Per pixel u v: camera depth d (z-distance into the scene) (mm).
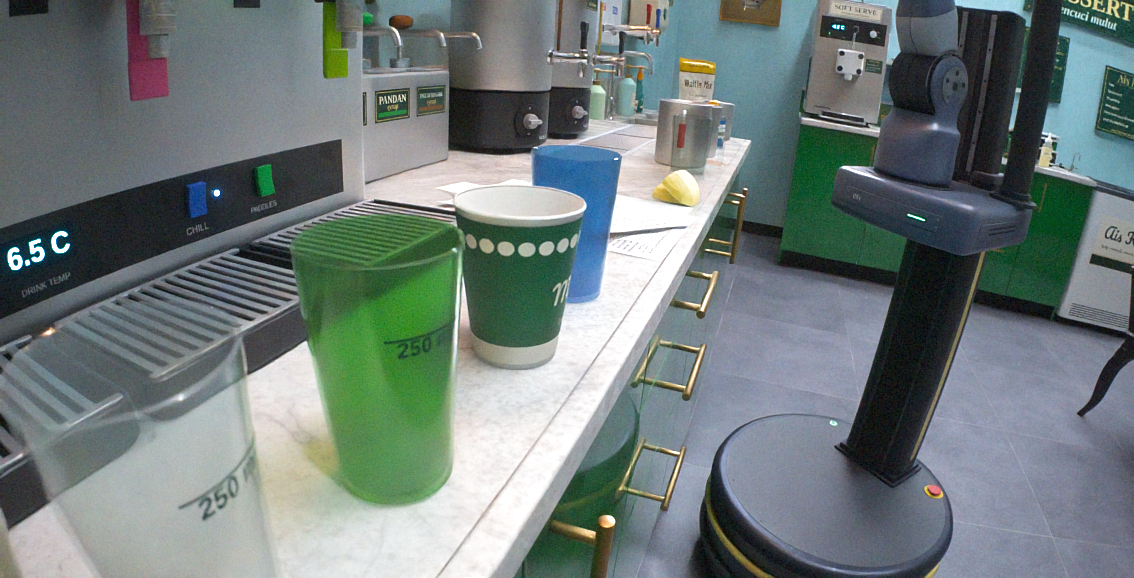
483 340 384
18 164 290
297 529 240
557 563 432
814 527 1084
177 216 429
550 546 400
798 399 2018
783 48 3516
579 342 431
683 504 1502
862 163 3007
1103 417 1894
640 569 1287
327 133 585
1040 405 1994
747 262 3408
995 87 891
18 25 263
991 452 1711
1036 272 2799
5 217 288
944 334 1069
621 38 1319
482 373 382
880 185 870
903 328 1148
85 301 360
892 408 1190
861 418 1271
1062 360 2389
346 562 227
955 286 1031
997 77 883
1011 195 835
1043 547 1278
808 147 3091
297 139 546
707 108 1112
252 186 502
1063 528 1336
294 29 504
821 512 1125
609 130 1637
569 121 1380
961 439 1787
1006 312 2950
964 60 933
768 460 1289
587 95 1402
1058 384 2160
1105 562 1182
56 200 324
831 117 3009
